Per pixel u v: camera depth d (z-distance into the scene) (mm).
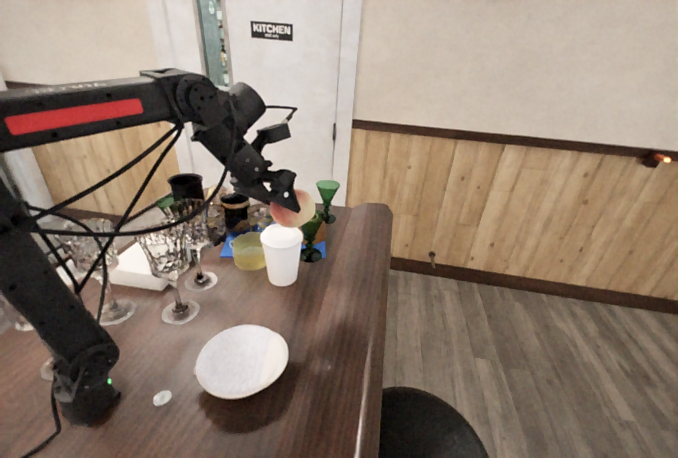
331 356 574
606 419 1643
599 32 1678
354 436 459
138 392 526
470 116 1964
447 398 1677
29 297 369
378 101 2009
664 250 2162
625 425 1622
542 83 1824
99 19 2060
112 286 731
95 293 709
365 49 1887
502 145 2015
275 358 571
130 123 388
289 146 2250
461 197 2217
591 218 2140
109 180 369
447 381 1761
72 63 2228
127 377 547
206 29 3237
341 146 2165
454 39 1793
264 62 2016
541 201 2140
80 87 350
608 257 2250
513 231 2273
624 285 2331
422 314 2180
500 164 2070
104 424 482
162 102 407
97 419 486
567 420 1625
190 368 568
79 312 417
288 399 531
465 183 2166
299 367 583
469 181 2155
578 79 1788
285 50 1963
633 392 1786
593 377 1852
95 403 474
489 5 1698
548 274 2390
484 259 2419
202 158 2412
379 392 550
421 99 1963
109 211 2810
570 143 1933
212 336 629
